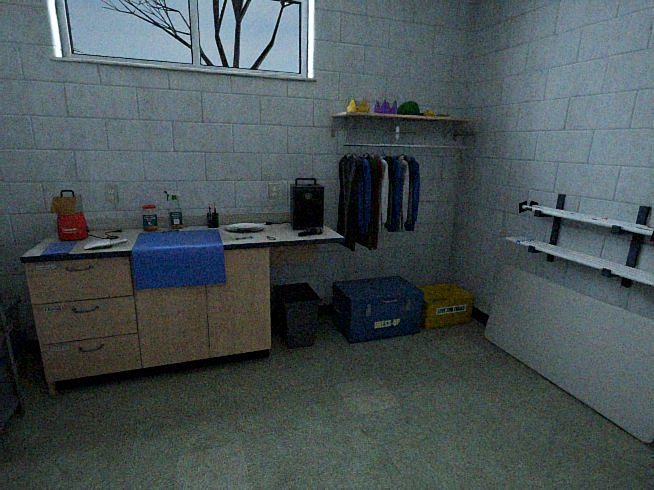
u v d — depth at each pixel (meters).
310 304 2.744
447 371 2.589
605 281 2.294
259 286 2.477
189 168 2.708
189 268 2.254
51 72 2.314
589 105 2.315
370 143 2.816
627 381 2.088
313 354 2.756
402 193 2.834
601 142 2.263
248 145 2.801
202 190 2.775
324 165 3.031
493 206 3.102
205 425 2.042
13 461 1.786
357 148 3.086
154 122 2.563
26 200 2.437
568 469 1.821
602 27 2.215
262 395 2.296
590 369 2.274
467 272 3.453
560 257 2.565
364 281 3.204
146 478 1.714
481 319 3.315
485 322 3.271
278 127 2.839
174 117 2.595
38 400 2.202
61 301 2.114
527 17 2.685
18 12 2.195
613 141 2.199
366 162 2.706
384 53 2.961
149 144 2.586
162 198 2.700
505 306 2.894
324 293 3.325
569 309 2.433
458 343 2.962
